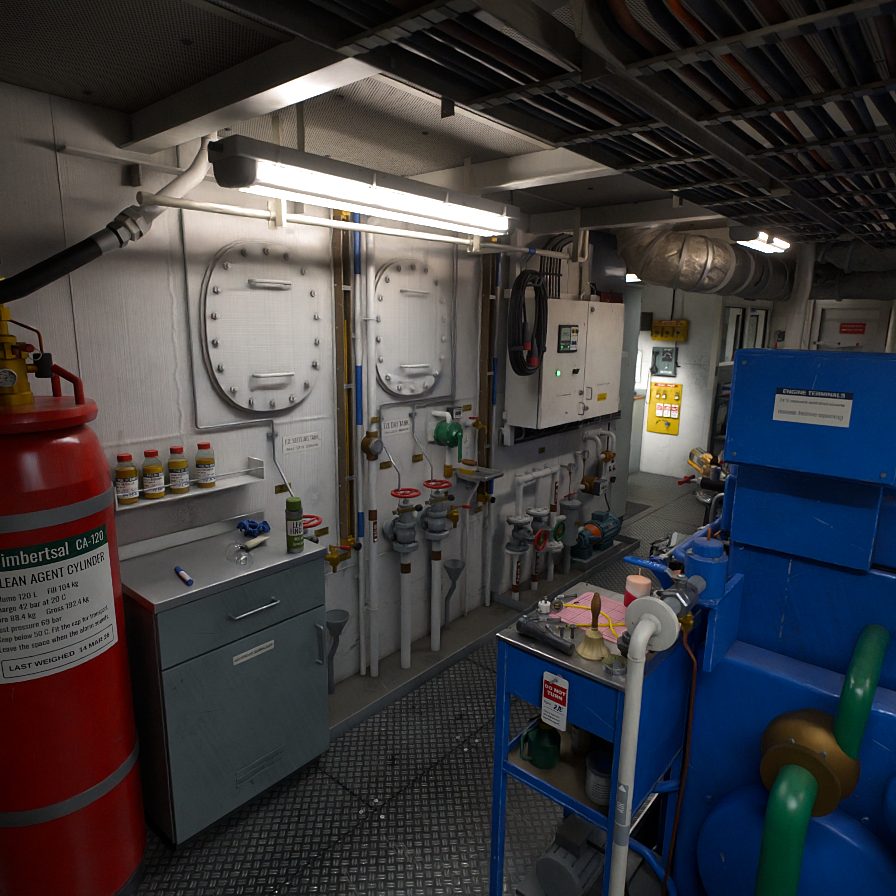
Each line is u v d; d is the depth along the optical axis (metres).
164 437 2.096
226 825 2.071
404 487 3.039
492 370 3.337
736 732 1.641
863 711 1.330
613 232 3.795
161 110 1.751
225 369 2.198
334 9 0.804
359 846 1.996
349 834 2.042
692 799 1.753
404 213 2.054
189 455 2.172
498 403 3.537
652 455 7.005
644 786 1.593
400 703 2.745
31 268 1.530
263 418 2.378
